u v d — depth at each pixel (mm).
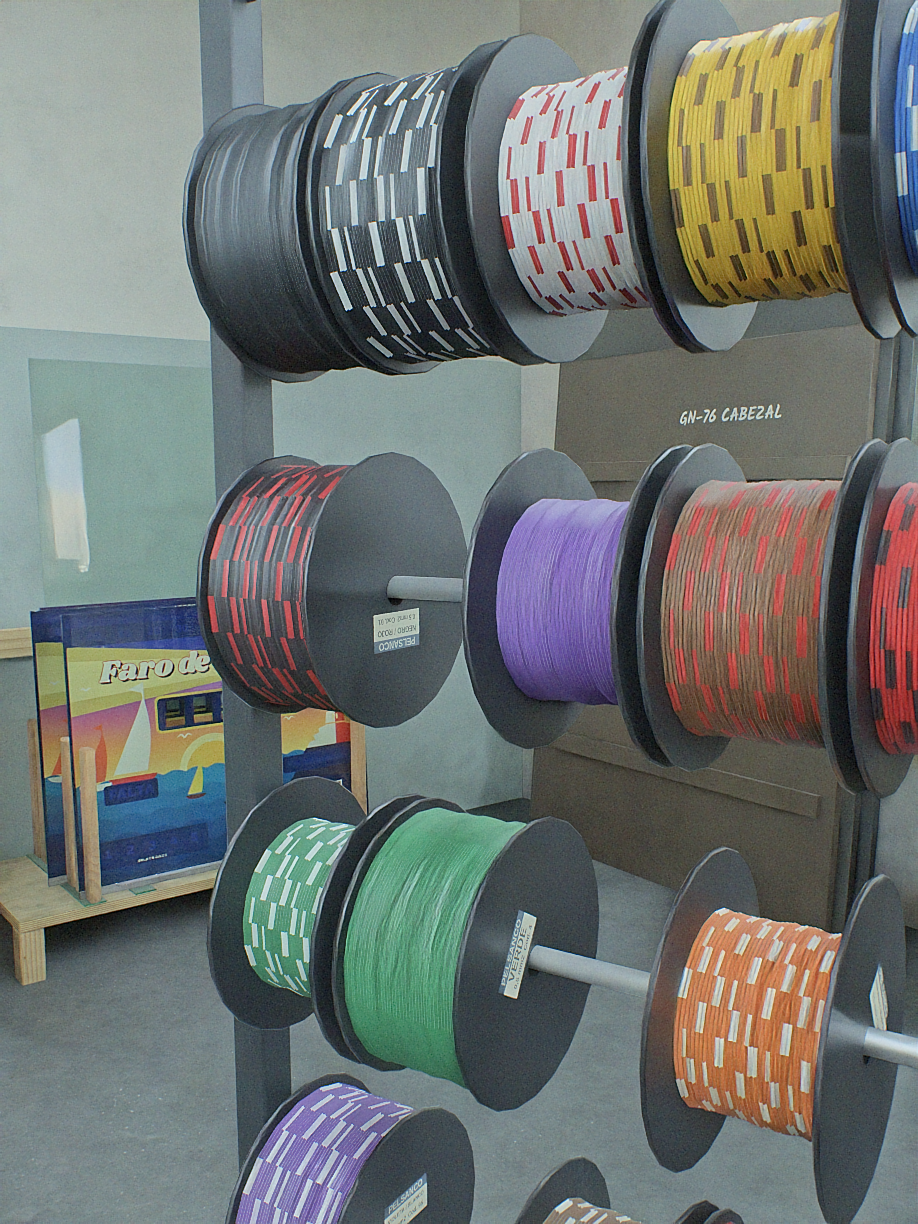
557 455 553
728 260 455
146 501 2580
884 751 450
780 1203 1454
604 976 550
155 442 2581
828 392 2257
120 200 2488
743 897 559
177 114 2548
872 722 431
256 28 625
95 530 2516
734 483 490
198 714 2452
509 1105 563
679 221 450
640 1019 1954
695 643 456
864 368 2194
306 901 603
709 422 2500
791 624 432
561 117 476
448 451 3071
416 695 623
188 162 2572
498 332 524
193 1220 1432
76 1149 1587
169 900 2535
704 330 485
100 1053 1855
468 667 499
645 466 2630
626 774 2686
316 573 548
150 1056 1843
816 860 2263
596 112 466
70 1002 2039
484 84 475
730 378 2455
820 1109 428
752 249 446
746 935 503
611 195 463
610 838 2725
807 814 2263
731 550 451
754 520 453
